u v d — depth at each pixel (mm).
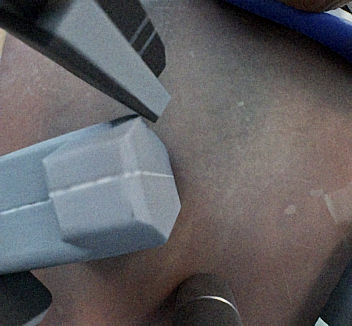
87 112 101
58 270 101
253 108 97
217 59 98
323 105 95
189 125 98
